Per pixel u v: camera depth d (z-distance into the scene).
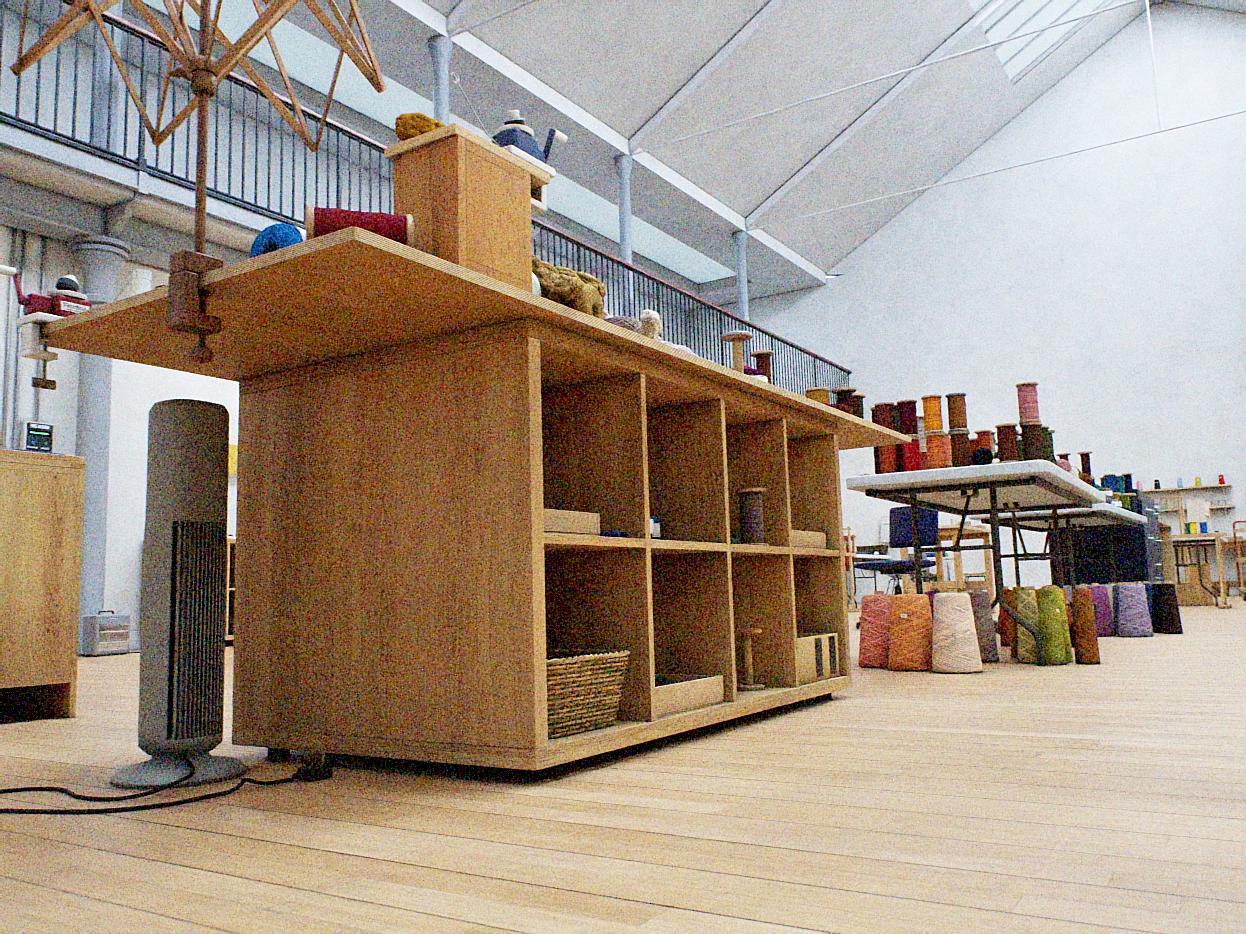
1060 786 1.511
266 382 2.090
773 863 1.133
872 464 19.006
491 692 1.693
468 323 1.756
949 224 18.633
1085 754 1.783
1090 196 17.348
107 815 1.505
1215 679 3.021
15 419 6.943
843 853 1.166
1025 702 2.583
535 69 11.971
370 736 1.835
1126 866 1.080
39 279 7.196
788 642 2.555
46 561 2.882
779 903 0.988
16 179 6.786
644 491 2.000
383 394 1.899
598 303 1.951
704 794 1.530
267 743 1.985
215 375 2.094
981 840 1.207
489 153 1.599
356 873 1.142
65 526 2.937
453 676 1.741
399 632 1.820
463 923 0.955
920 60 15.388
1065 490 4.321
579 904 1.003
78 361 7.379
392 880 1.109
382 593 1.852
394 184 1.607
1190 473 16.145
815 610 2.895
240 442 2.118
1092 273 17.216
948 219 18.651
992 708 2.479
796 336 20.096
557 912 0.980
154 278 7.959
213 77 1.564
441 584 1.776
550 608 2.098
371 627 1.859
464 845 1.257
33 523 2.862
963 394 3.881
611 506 2.039
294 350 1.907
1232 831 1.214
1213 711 2.303
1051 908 0.948
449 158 1.543
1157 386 16.517
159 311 1.631
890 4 13.961
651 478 2.407
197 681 1.808
